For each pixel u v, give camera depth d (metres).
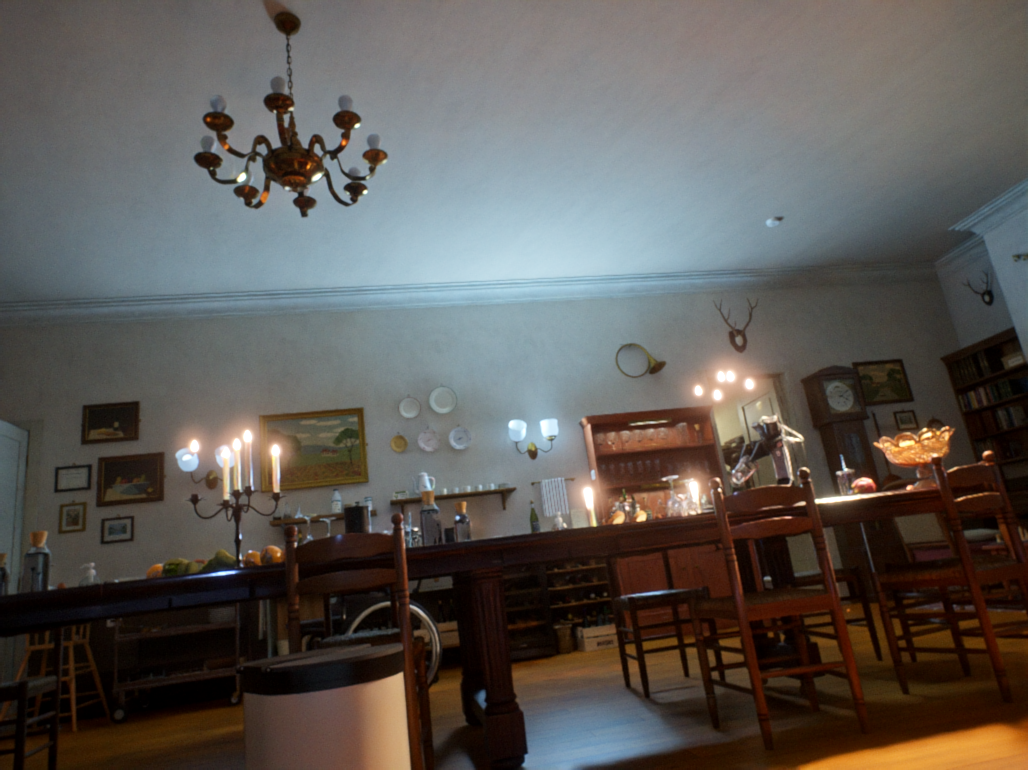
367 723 1.556
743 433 7.753
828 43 3.951
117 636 4.795
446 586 5.369
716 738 2.352
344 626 3.701
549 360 6.542
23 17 3.126
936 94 4.550
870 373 7.073
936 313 7.441
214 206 4.756
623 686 3.575
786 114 4.556
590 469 6.227
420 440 6.100
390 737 1.592
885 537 6.307
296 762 1.506
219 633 5.407
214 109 2.828
